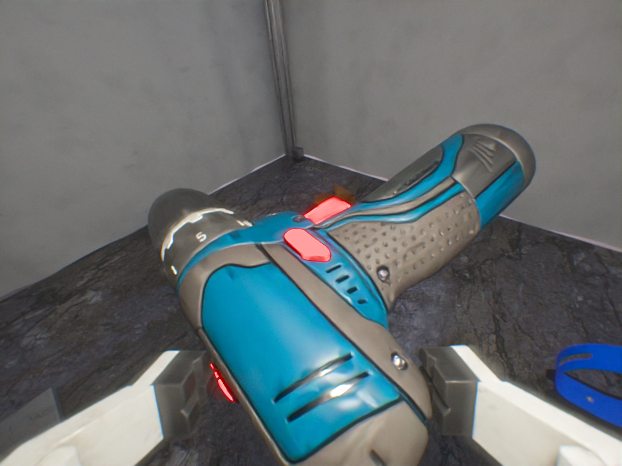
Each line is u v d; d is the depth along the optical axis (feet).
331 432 0.199
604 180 1.634
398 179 0.374
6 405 1.289
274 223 0.386
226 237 0.335
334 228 0.356
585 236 1.876
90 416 0.193
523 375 1.227
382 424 0.195
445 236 0.322
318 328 0.248
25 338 1.568
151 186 2.306
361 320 0.263
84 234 2.057
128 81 1.882
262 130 2.989
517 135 0.382
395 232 0.320
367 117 2.467
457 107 1.929
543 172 1.804
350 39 2.190
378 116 2.396
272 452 0.224
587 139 1.567
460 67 1.783
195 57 2.146
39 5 1.457
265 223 0.390
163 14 1.888
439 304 1.546
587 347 1.005
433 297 1.586
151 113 2.071
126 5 1.707
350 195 2.370
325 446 0.196
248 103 2.713
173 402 0.228
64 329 1.596
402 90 2.143
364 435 0.192
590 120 1.519
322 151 3.118
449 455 1.029
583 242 1.852
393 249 0.315
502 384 0.208
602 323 1.394
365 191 2.582
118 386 1.316
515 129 1.792
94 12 1.620
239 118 2.700
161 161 2.291
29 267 1.859
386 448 0.189
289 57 2.688
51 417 1.190
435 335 1.402
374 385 0.215
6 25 1.396
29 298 1.809
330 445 0.194
